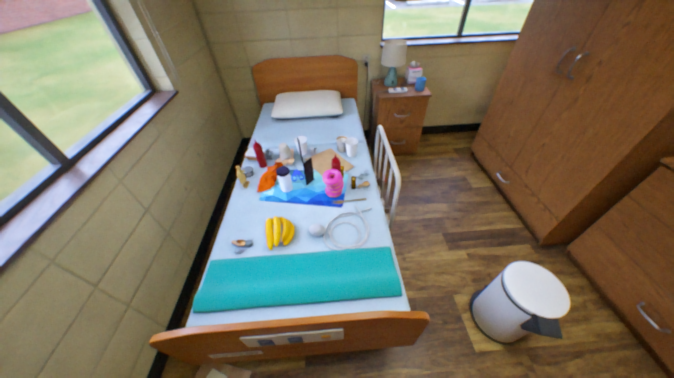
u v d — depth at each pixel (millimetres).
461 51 2223
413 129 2292
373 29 2052
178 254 1471
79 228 913
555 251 1698
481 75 2391
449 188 2173
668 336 1157
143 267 1200
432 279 1581
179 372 1266
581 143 1368
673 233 1115
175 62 1576
